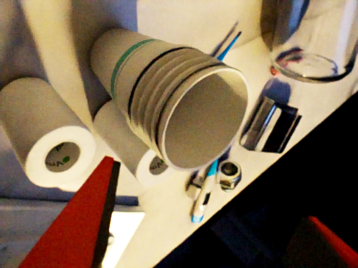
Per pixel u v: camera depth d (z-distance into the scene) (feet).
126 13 0.908
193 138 0.773
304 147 6.439
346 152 5.595
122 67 0.729
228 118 0.759
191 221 1.574
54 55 0.836
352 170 5.698
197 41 1.111
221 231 7.680
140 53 0.718
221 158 1.501
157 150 0.646
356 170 5.621
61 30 0.820
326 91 1.864
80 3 0.820
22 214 0.921
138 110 0.649
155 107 0.618
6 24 0.740
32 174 0.642
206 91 0.798
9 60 0.776
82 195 0.191
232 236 7.542
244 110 0.730
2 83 0.788
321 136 5.891
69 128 0.650
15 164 0.897
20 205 0.917
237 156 1.578
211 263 9.522
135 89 0.665
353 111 5.035
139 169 0.821
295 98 1.682
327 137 5.780
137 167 0.816
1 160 0.868
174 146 0.744
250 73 1.364
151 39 0.778
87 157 0.707
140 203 1.288
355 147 5.374
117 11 0.889
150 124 0.635
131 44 0.769
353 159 5.546
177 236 1.554
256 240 7.371
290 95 1.639
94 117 0.988
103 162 0.245
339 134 5.513
